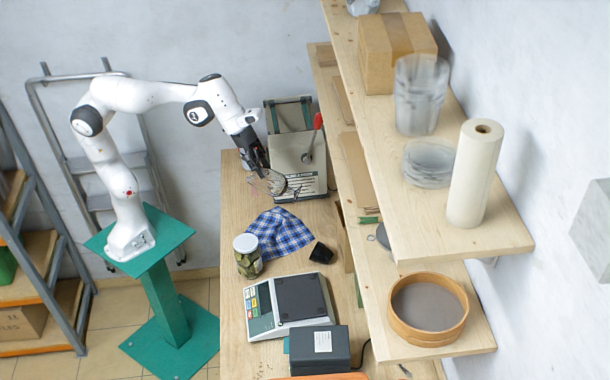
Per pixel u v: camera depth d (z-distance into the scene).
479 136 0.874
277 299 1.853
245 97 2.426
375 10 1.603
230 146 2.601
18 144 2.401
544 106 0.893
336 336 1.681
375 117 1.256
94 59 2.219
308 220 2.231
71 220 2.806
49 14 2.074
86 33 2.141
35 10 2.057
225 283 2.013
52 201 2.688
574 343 0.879
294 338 1.679
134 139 2.510
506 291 1.133
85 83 2.288
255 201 2.317
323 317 1.817
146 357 2.857
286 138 2.137
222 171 2.459
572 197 0.838
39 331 2.811
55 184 2.634
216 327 2.977
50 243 2.744
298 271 2.045
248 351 1.812
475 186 0.931
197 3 2.112
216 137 2.556
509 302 1.124
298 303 1.840
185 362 2.832
